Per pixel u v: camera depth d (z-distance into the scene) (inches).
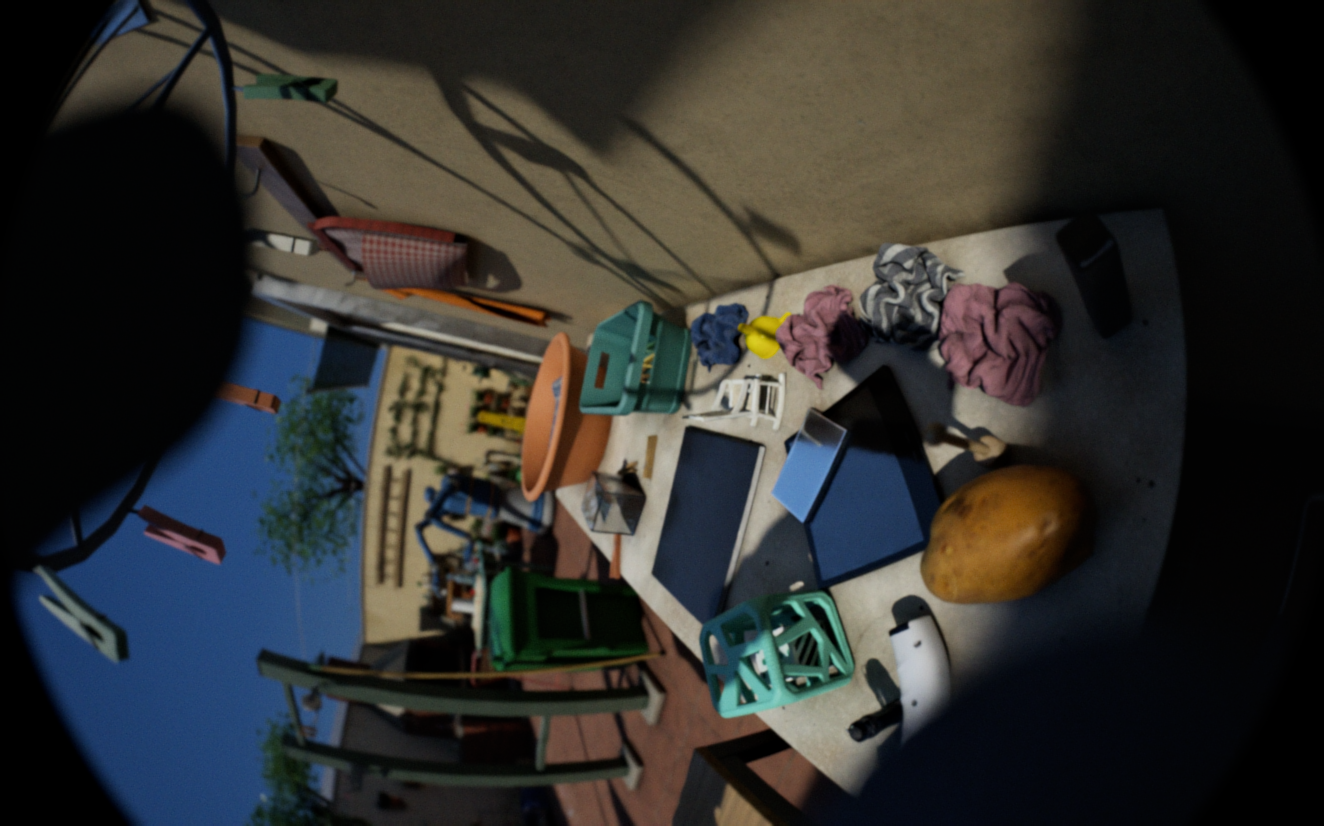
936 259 11.11
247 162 10.98
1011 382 8.69
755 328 18.53
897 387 12.52
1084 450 6.80
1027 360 8.24
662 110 9.79
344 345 108.17
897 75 6.32
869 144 9.02
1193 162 2.69
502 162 13.65
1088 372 6.94
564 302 36.11
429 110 10.20
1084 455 6.78
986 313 9.10
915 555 10.69
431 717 151.54
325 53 6.45
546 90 9.35
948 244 11.34
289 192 14.92
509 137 11.90
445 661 200.68
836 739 10.62
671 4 5.98
